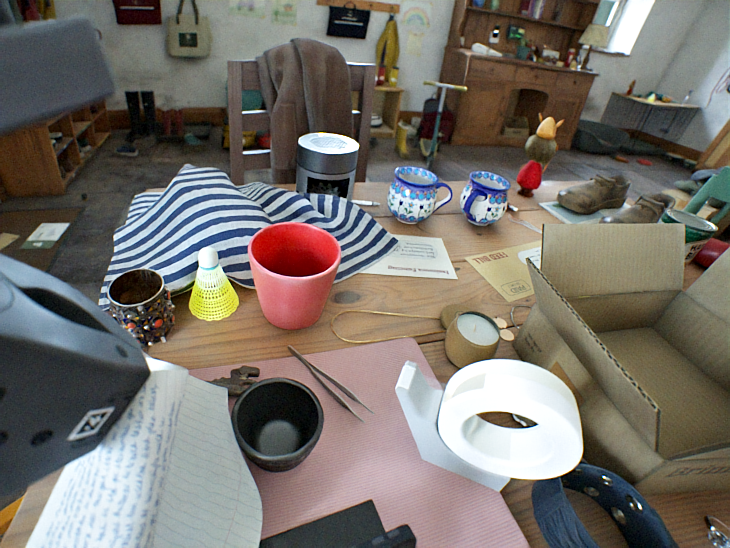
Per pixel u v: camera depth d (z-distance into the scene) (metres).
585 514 0.275
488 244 0.631
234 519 0.247
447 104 3.423
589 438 0.307
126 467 0.178
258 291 0.415
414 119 3.554
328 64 0.893
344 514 0.262
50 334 0.135
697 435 0.338
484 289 0.525
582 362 0.316
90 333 0.160
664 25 3.742
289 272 0.485
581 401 0.318
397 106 3.254
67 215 1.886
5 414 0.126
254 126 0.975
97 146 2.615
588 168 3.348
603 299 0.413
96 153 2.638
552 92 3.359
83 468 0.188
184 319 0.431
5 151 1.860
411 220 0.644
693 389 0.384
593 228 0.400
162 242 0.512
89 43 0.088
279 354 0.403
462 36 3.328
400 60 3.379
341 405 0.350
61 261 1.571
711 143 3.415
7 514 0.638
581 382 0.320
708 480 0.281
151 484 0.181
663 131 3.856
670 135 4.069
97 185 2.216
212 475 0.277
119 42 2.771
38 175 1.974
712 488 0.296
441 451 0.288
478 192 0.633
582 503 0.282
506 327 0.463
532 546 0.255
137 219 0.547
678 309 0.433
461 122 3.331
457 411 0.257
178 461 0.285
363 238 0.605
